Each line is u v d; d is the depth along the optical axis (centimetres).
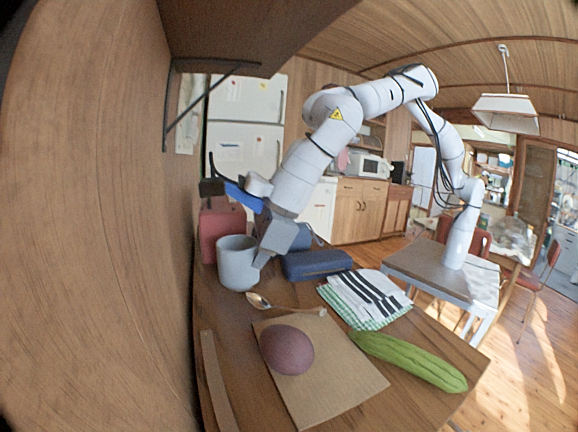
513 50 66.7
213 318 29.5
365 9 99.8
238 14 11.4
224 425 13.1
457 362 20.6
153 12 7.7
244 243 40.7
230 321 29.6
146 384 8.1
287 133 223.7
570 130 85.3
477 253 79.7
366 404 17.2
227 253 33.1
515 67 84.7
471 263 63.8
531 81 85.2
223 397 16.3
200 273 41.5
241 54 19.4
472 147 424.8
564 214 221.5
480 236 77.4
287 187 31.1
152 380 9.2
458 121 259.8
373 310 32.4
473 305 42.8
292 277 41.5
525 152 162.0
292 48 18.2
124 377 6.1
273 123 150.0
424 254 73.0
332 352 24.8
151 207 17.1
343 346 25.9
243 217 44.9
